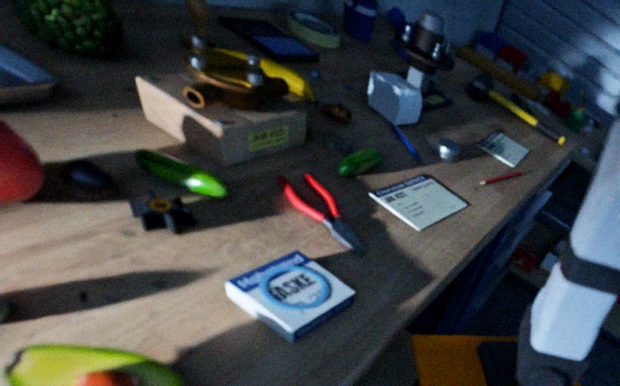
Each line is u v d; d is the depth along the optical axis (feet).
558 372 1.244
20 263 1.156
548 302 1.142
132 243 1.337
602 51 6.468
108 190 1.360
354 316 1.539
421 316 4.525
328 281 1.502
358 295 1.614
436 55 2.852
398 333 1.668
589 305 1.093
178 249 1.395
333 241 1.745
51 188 1.341
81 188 1.312
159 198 1.413
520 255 6.600
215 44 2.282
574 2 6.217
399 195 2.171
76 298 1.158
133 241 1.343
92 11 1.713
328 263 1.653
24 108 1.498
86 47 1.764
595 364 6.622
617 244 0.946
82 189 1.315
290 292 1.397
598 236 0.933
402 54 3.558
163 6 2.367
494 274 4.873
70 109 1.587
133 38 2.049
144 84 1.616
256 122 1.759
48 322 1.091
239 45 2.465
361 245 1.763
